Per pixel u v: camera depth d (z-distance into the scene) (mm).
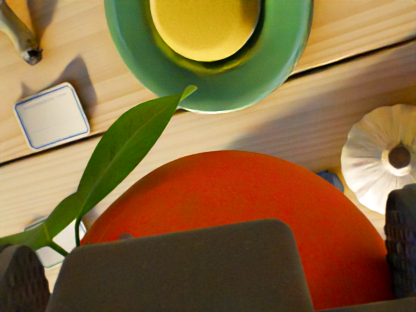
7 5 447
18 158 515
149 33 410
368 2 372
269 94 390
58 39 455
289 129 412
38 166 494
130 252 90
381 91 384
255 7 376
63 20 449
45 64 465
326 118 401
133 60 416
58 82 465
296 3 368
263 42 384
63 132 476
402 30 370
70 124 470
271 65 384
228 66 398
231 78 397
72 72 458
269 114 414
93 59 449
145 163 458
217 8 377
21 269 161
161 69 412
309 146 410
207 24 382
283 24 375
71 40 451
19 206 512
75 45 451
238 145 428
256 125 419
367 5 373
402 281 161
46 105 474
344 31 382
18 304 155
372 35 377
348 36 382
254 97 393
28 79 474
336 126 400
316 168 412
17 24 447
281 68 382
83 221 493
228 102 400
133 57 416
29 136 484
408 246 150
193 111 433
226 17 377
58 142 480
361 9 375
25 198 507
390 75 379
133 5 407
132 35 412
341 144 402
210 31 383
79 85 459
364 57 383
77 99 458
